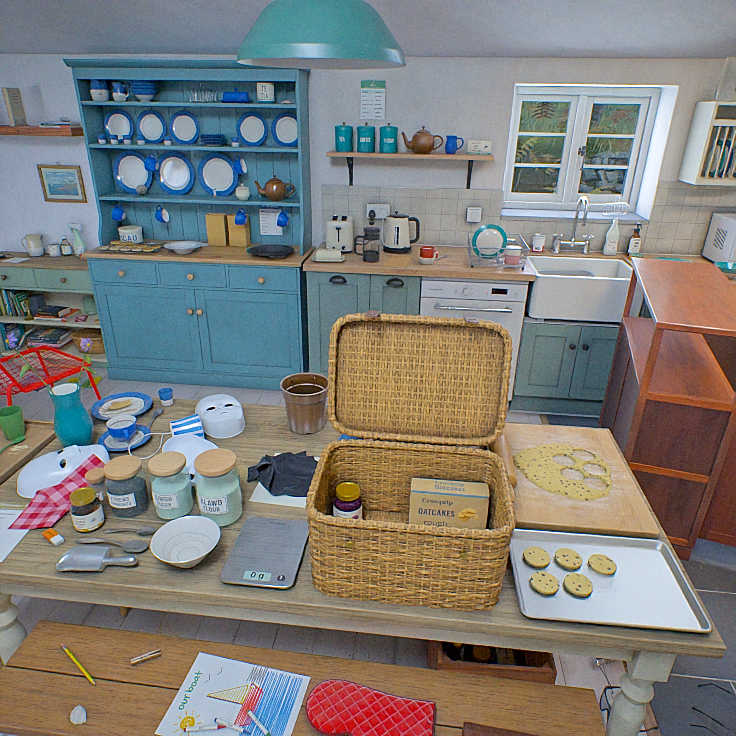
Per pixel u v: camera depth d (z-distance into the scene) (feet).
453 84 10.692
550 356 10.742
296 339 11.689
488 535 3.590
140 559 4.321
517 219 11.557
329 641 6.517
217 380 12.300
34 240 12.629
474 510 4.413
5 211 12.817
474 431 4.578
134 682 4.457
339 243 11.108
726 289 7.730
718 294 7.512
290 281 11.165
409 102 10.910
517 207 12.329
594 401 11.237
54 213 12.702
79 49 11.083
